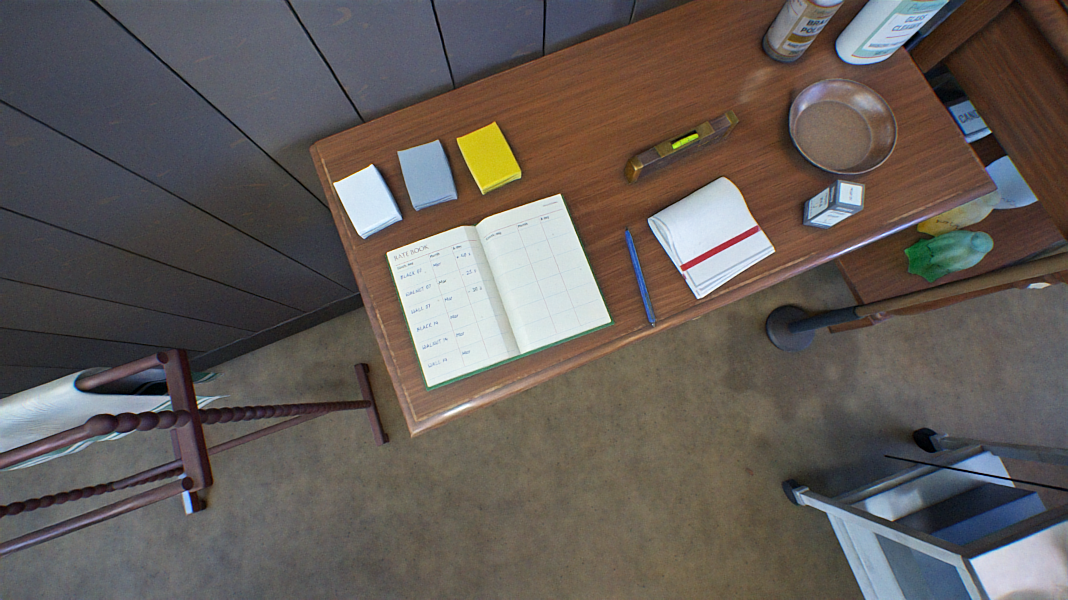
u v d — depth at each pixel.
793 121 0.594
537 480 1.257
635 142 0.599
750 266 0.565
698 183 0.587
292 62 0.500
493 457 1.270
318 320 1.312
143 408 0.733
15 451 0.478
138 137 0.511
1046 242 1.198
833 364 1.312
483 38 0.577
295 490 1.258
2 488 1.267
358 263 0.570
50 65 0.406
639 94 0.613
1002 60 0.714
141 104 0.476
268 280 0.964
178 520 1.246
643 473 1.258
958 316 1.335
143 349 1.037
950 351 1.316
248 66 0.484
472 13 0.534
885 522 0.889
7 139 0.454
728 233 0.566
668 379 1.308
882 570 1.005
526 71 0.622
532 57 0.645
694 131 0.566
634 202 0.583
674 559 1.215
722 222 0.565
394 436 1.284
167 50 0.435
